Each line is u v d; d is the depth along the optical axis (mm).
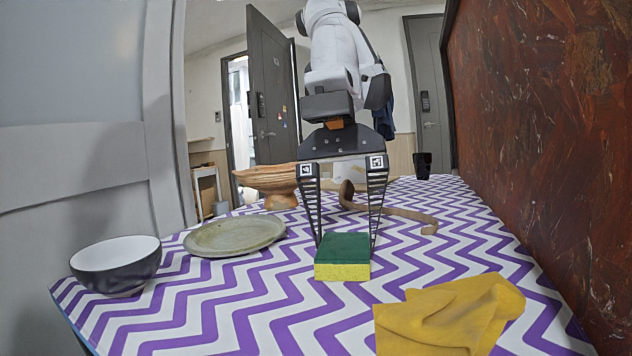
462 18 567
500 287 208
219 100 3119
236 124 4513
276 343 207
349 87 376
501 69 369
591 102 135
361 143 395
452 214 523
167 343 195
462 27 593
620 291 84
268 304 274
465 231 418
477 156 644
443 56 974
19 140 303
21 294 271
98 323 202
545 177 248
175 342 199
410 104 2370
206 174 3086
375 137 390
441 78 2181
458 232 420
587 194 153
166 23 692
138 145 634
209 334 217
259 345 204
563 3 134
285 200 718
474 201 597
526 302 193
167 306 261
